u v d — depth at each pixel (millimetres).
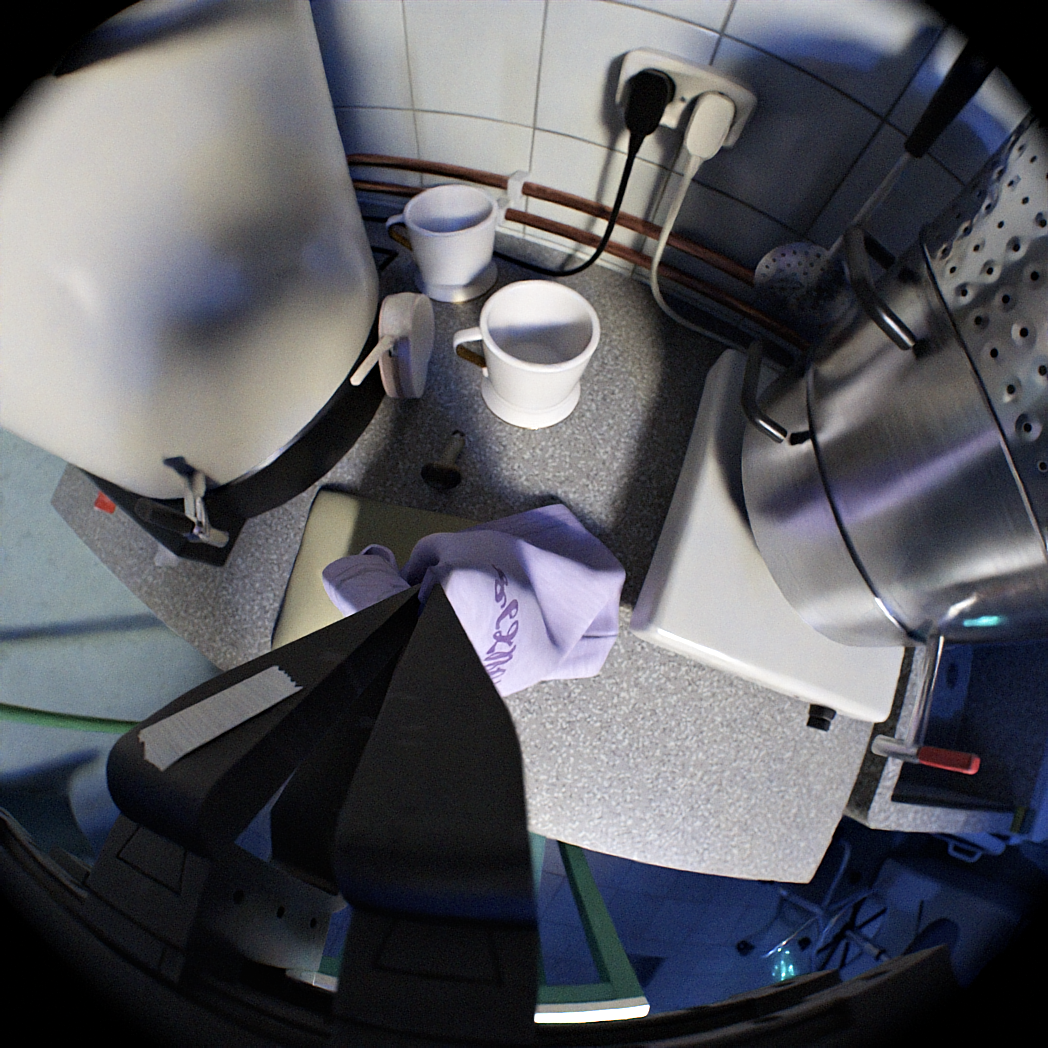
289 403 259
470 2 187
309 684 54
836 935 675
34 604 336
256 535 348
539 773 312
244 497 300
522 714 325
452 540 168
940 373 111
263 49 85
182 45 54
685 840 297
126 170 75
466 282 412
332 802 60
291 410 266
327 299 237
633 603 356
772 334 433
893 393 140
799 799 309
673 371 425
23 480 289
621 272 461
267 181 139
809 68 150
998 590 105
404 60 258
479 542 202
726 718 331
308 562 333
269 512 355
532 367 298
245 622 326
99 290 101
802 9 107
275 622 329
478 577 132
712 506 309
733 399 338
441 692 54
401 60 258
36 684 340
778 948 789
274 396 242
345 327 273
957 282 93
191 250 126
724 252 367
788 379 246
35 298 77
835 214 257
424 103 310
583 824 300
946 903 562
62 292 86
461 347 336
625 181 297
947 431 113
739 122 207
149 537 337
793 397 229
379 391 365
